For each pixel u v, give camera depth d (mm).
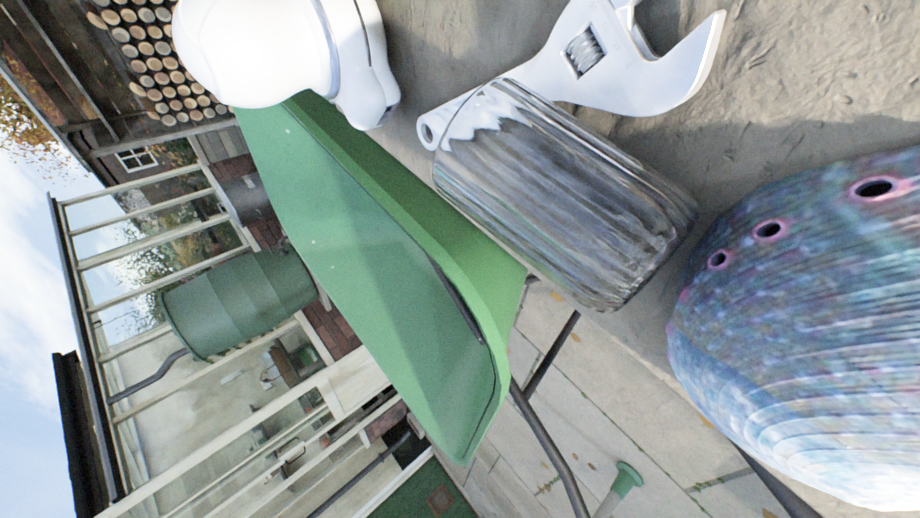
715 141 137
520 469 2155
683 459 1040
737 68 123
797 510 286
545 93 172
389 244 1003
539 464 1892
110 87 2876
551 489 1919
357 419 3662
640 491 1284
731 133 132
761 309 123
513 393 765
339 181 920
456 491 4022
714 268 139
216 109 3062
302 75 245
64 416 3665
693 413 934
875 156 106
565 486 684
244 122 819
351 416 4173
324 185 936
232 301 2093
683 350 158
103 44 2713
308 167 897
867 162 107
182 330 1979
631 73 137
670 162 153
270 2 220
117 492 1859
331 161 875
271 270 2239
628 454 1238
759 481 871
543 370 823
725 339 135
